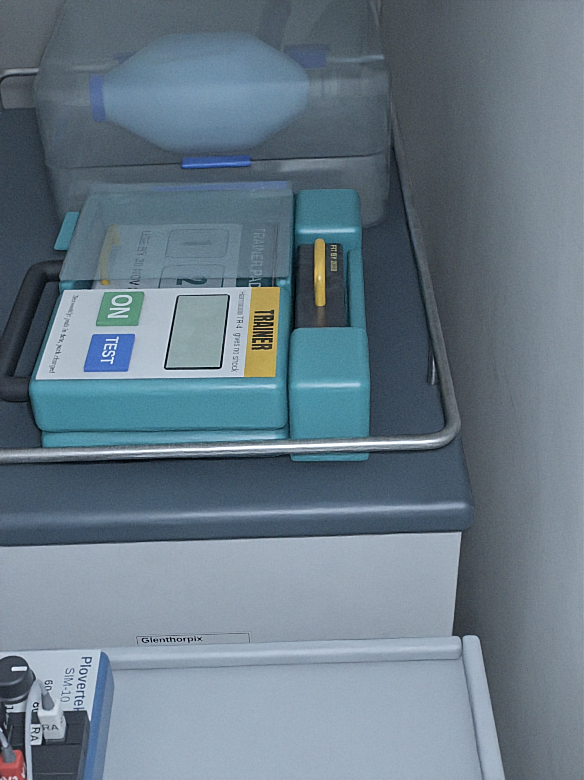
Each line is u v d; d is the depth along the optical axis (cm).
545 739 76.7
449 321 118.5
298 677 71.7
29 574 80.6
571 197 64.6
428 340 88.9
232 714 69.6
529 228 76.4
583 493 64.1
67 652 68.7
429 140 130.6
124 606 83.0
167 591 82.0
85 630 84.6
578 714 67.0
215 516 74.7
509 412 86.1
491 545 96.5
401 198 107.1
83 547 79.0
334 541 79.0
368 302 93.4
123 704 70.4
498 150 87.0
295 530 75.4
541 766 78.4
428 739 67.8
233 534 75.5
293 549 79.4
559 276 68.2
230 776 66.2
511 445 85.7
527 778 83.7
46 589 81.6
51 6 240.0
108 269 88.9
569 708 69.3
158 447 72.3
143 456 72.3
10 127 122.1
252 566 80.5
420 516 74.8
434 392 83.8
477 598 105.4
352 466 77.6
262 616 83.9
